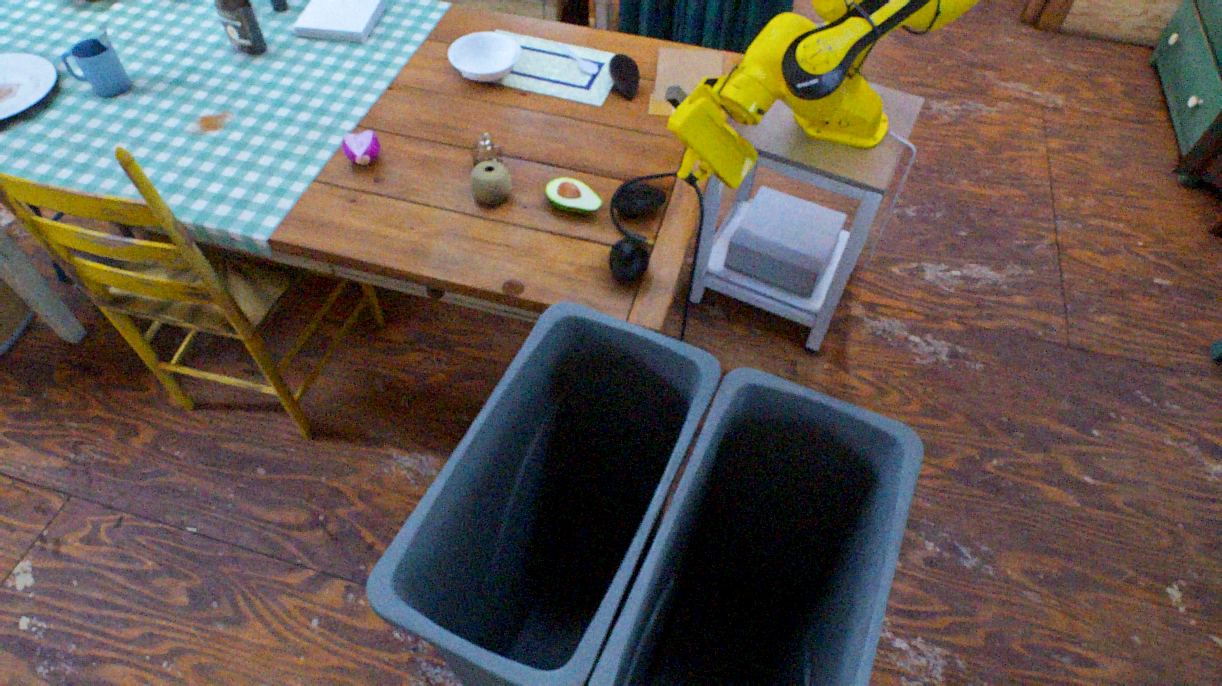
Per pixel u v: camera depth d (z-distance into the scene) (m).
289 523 1.830
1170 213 2.552
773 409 1.078
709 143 1.253
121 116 1.578
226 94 1.630
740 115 1.254
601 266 1.345
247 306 1.667
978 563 1.798
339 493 1.880
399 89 1.654
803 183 2.612
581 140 1.558
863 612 0.904
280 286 1.704
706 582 1.603
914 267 2.380
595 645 0.831
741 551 1.441
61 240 1.456
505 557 1.296
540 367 1.127
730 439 1.156
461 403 2.045
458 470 0.976
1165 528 1.860
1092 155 2.732
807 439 1.100
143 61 1.699
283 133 1.553
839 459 1.098
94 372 2.087
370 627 1.685
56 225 1.415
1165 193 2.613
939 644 1.683
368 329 2.193
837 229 2.121
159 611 1.698
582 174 1.494
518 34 1.787
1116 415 2.058
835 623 1.040
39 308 2.014
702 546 1.472
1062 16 3.168
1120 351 2.191
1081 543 1.833
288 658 1.642
